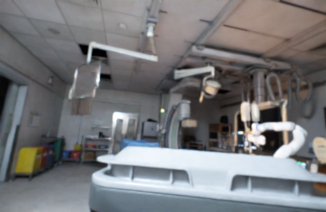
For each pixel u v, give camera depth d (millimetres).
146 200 534
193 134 7552
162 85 5801
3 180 3756
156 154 622
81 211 2659
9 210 2540
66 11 2601
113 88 7176
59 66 4984
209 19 2559
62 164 5912
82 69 5107
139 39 3237
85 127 6791
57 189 3523
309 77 4277
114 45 3538
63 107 6729
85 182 4105
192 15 2499
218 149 6001
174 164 588
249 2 2192
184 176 574
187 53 3266
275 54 3226
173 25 2757
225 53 3198
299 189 533
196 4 2285
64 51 3975
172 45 3378
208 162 589
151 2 2303
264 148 3069
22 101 4085
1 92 6338
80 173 4892
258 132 2090
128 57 4068
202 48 3035
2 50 3218
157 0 2110
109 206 542
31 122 4529
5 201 2824
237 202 510
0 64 3207
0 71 3226
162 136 5022
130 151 639
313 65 3832
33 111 4588
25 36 3418
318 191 595
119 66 4671
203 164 584
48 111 5523
